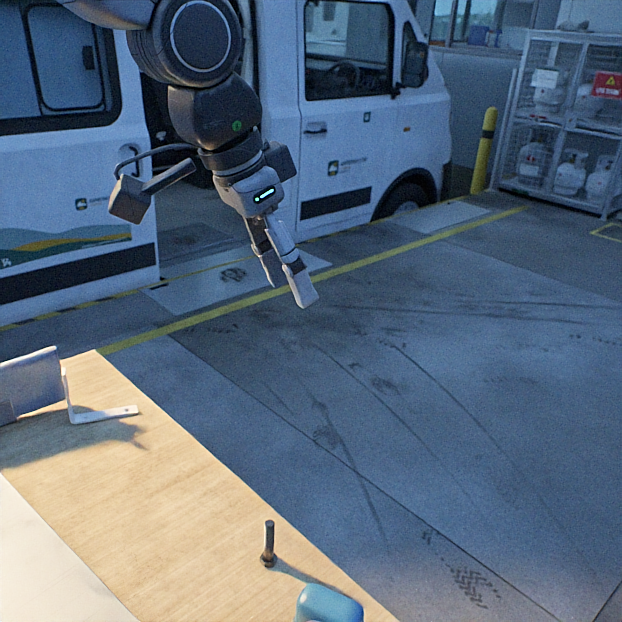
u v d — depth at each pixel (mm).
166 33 342
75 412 933
